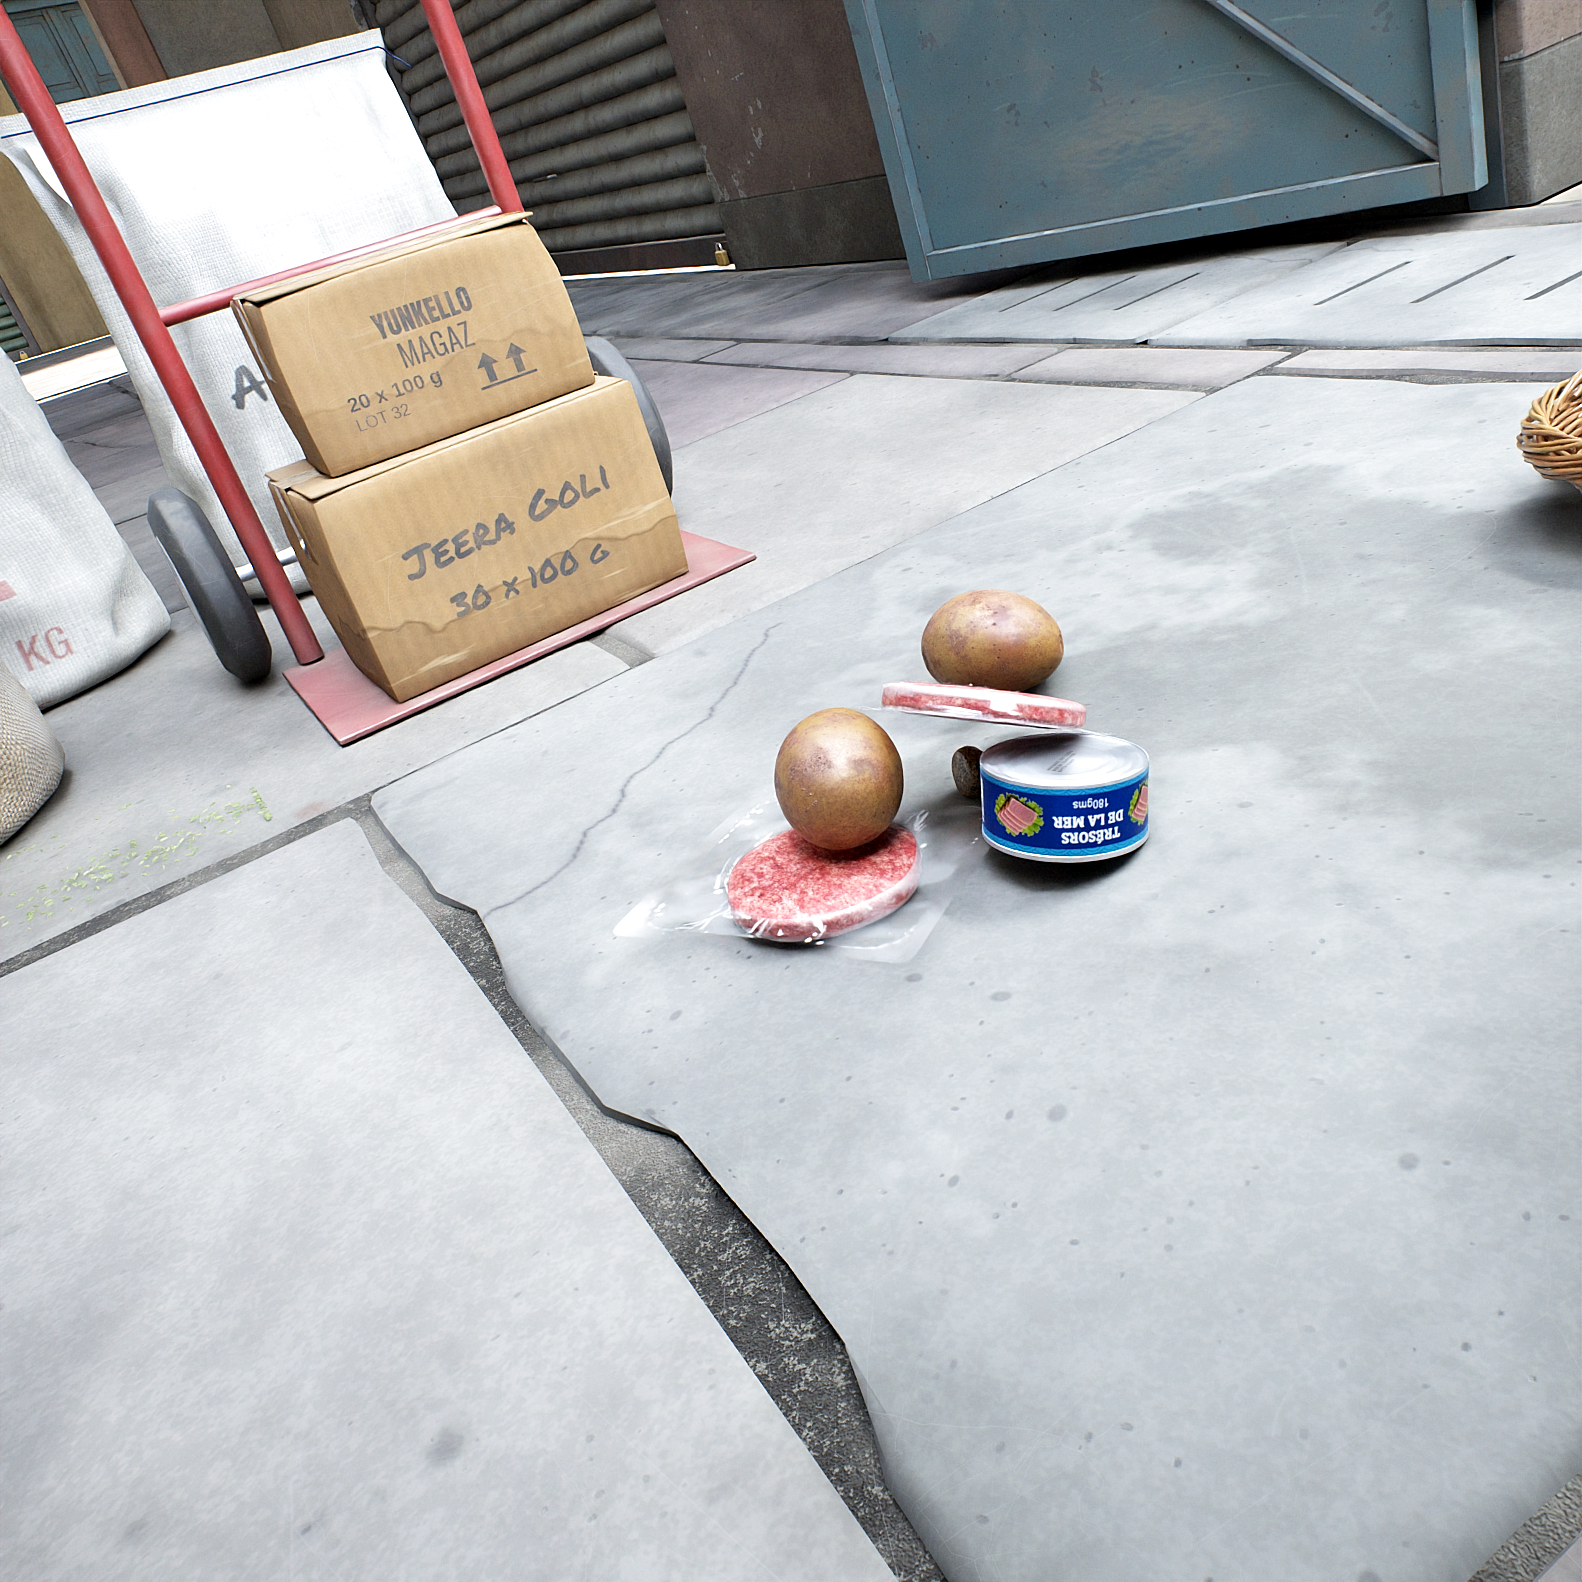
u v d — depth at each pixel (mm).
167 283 1604
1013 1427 458
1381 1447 421
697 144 3640
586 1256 584
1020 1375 474
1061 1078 594
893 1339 501
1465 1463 412
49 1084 837
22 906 1095
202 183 1604
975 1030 637
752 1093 642
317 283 1174
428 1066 741
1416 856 663
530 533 1271
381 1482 514
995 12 2068
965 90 2160
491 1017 770
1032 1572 417
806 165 3099
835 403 1890
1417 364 1324
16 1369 626
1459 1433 419
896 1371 489
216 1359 593
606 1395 519
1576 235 1564
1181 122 1959
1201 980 625
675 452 1896
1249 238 2080
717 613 1254
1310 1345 455
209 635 1395
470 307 1225
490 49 4518
